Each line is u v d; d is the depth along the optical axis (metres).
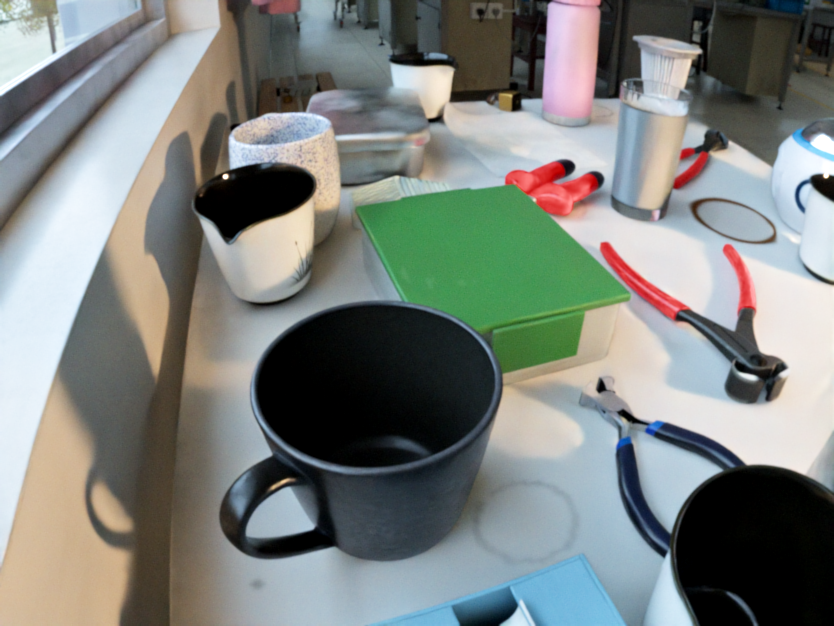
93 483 0.221
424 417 0.291
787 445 0.290
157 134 0.425
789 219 0.499
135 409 0.303
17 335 0.219
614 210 0.527
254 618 0.224
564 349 0.327
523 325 0.306
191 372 0.354
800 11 3.186
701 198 0.555
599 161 0.621
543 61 4.263
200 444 0.306
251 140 0.465
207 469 0.292
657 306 0.393
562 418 0.320
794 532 0.186
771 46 3.372
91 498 0.215
